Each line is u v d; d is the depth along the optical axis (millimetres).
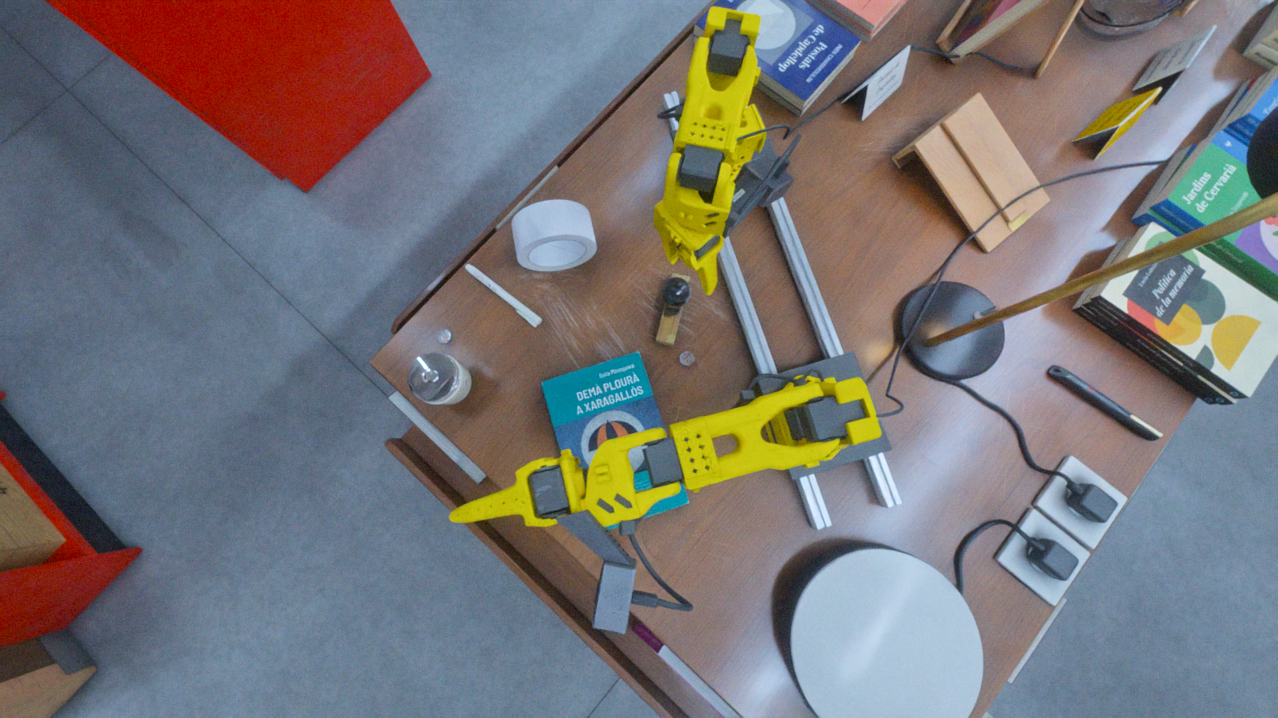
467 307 683
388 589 1443
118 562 1426
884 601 559
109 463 1528
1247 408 1500
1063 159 710
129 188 1710
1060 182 703
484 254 697
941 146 666
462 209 1673
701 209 434
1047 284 675
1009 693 1363
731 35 443
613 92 1750
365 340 1590
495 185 1688
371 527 1478
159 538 1482
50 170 1729
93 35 1048
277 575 1456
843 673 546
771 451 373
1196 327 611
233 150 1731
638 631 770
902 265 683
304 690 1395
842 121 728
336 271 1637
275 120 1454
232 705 1391
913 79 739
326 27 1393
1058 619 1397
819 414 378
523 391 659
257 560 1465
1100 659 1375
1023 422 640
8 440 1484
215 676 1406
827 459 593
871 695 541
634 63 1771
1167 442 634
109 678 1410
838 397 375
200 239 1668
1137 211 689
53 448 1540
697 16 989
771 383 628
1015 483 625
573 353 668
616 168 720
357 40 1484
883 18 743
